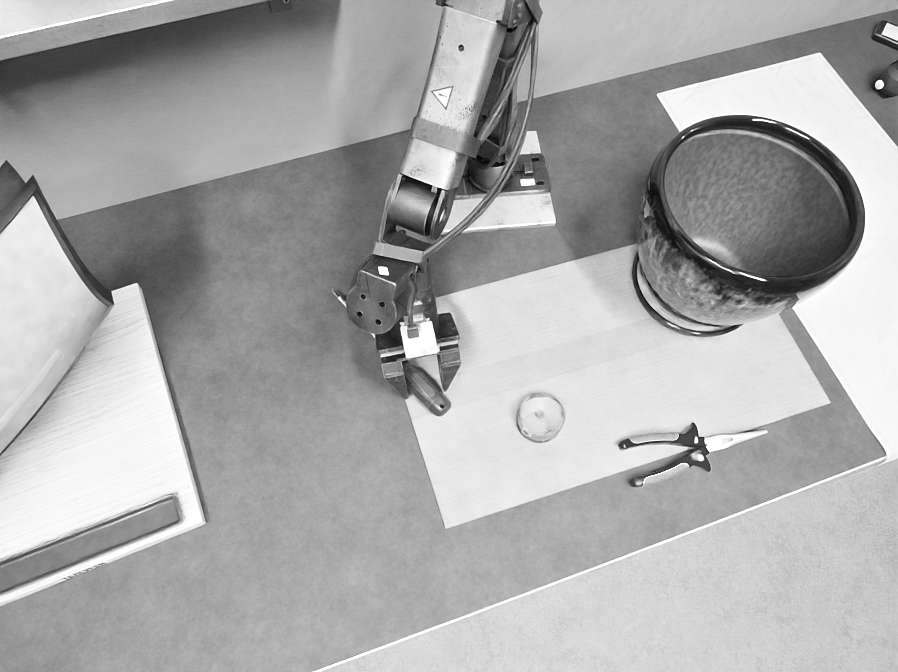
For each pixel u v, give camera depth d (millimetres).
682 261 760
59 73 822
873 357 941
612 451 874
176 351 928
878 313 972
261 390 906
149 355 901
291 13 857
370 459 869
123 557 812
